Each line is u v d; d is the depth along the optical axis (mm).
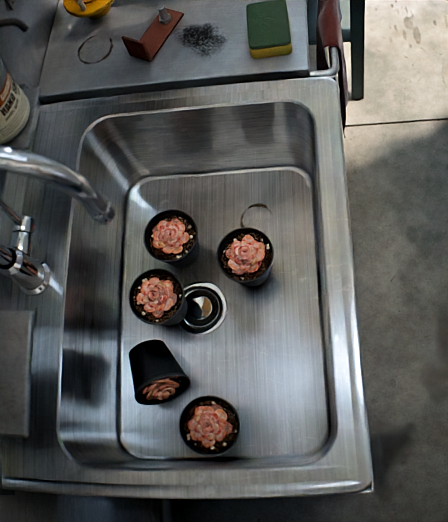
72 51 972
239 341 945
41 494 813
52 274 795
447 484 1459
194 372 922
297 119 955
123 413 889
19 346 544
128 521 1141
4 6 825
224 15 997
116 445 844
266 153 1043
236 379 917
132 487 668
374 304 1686
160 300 892
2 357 539
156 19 991
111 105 920
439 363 1608
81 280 840
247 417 890
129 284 987
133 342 942
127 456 839
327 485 673
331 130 893
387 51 2078
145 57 946
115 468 680
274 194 1061
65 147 887
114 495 662
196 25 988
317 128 896
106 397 857
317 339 947
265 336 949
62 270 798
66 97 944
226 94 925
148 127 947
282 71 945
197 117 937
